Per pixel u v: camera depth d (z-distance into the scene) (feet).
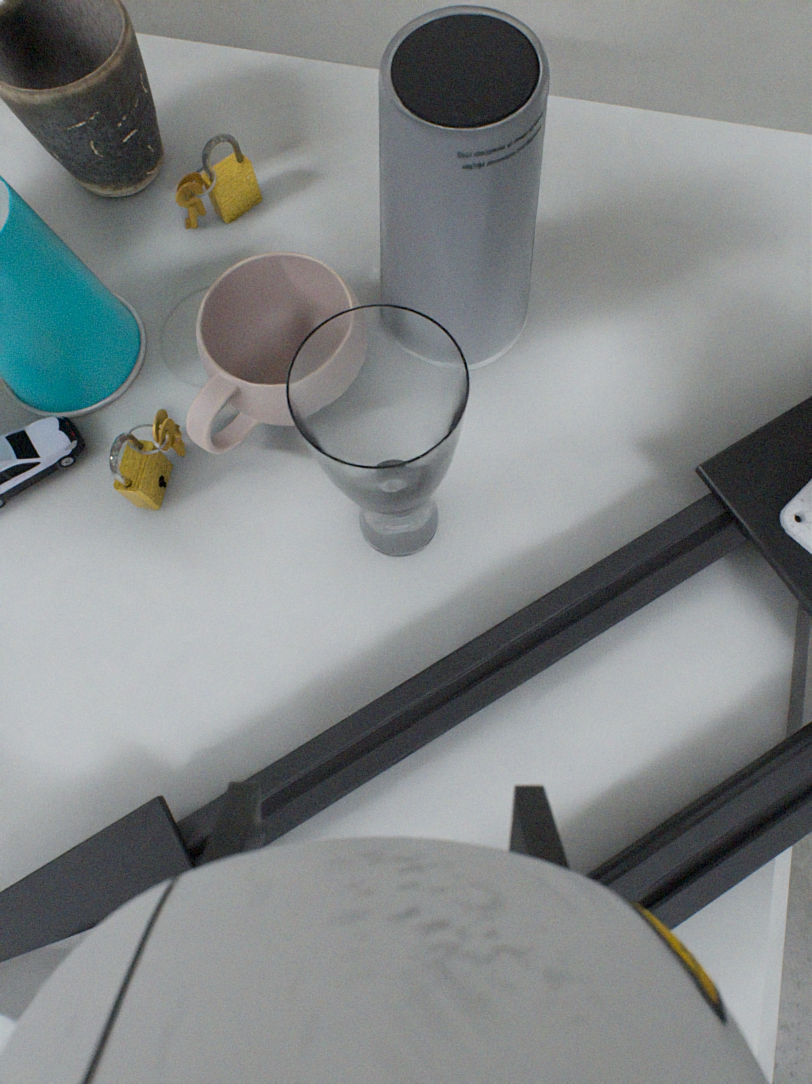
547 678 1.165
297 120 1.527
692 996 0.199
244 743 1.153
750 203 1.421
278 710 1.166
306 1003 0.166
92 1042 0.172
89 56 1.381
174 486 1.290
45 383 1.248
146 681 1.188
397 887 0.202
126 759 1.153
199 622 1.214
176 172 1.499
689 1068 0.171
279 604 1.218
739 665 1.159
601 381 1.318
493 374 1.331
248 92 1.556
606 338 1.344
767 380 1.306
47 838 1.122
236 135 1.522
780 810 1.017
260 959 0.180
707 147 1.465
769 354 1.321
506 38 0.901
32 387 1.259
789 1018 3.406
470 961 0.179
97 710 1.177
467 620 1.198
